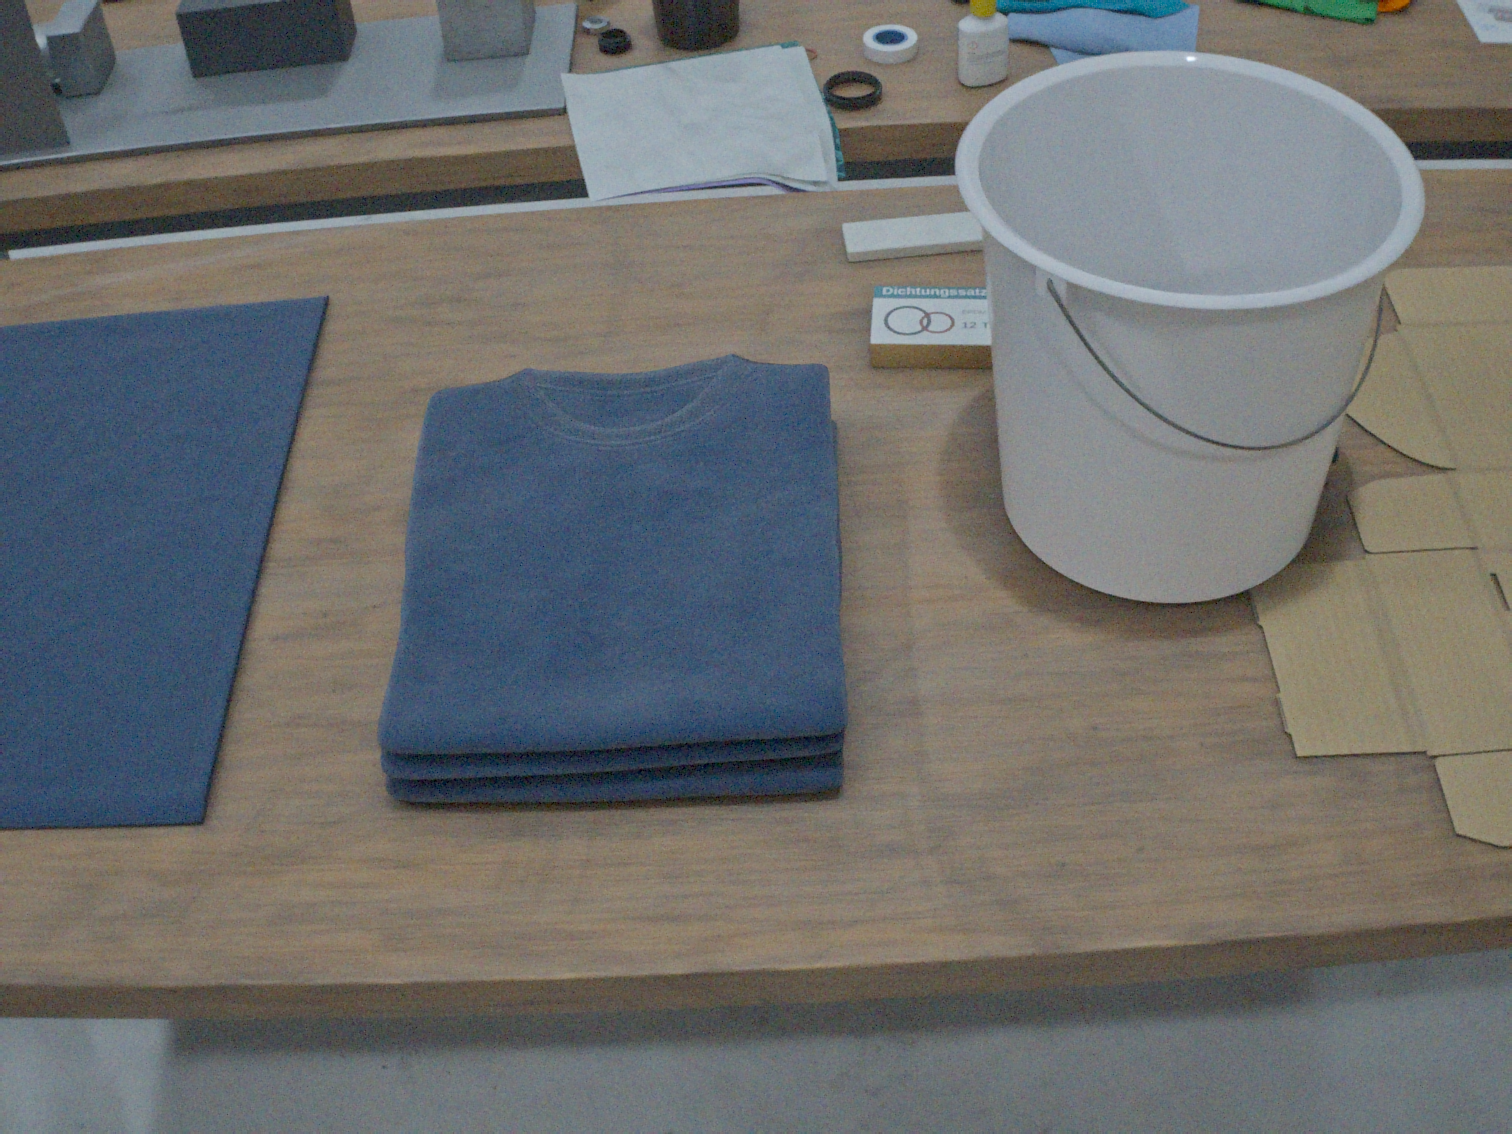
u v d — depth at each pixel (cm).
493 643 109.8
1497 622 112.3
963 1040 194.8
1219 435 103.8
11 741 113.8
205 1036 200.9
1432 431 125.3
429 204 168.8
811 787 106.1
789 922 101.3
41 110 162.2
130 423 135.7
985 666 113.4
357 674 116.6
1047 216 118.6
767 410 123.3
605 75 166.4
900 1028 196.5
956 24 169.8
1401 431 125.5
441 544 115.4
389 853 106.4
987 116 109.6
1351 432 126.2
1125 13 169.2
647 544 114.9
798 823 106.0
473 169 160.9
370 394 136.5
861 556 120.9
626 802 108.0
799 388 123.9
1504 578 114.9
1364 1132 182.3
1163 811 104.6
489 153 159.8
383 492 128.7
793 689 104.8
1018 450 114.4
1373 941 98.8
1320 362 101.6
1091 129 116.1
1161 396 102.1
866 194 150.4
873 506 124.2
